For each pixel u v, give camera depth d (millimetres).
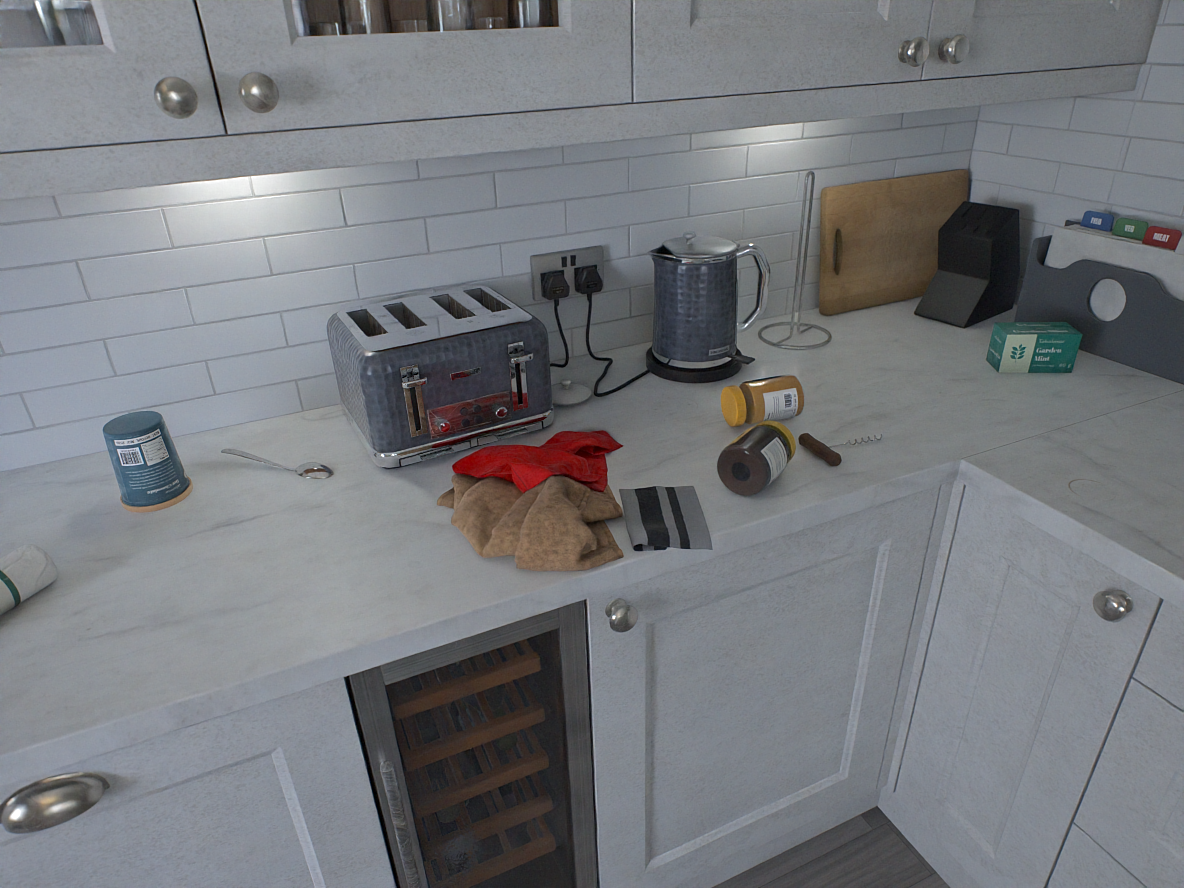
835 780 1464
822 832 1629
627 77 1026
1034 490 1082
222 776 887
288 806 945
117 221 1144
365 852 1022
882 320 1693
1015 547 1136
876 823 1645
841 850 1594
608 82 1018
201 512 1101
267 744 883
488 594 922
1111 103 1473
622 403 1369
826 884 1533
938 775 1402
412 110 934
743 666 1206
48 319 1160
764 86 1113
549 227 1426
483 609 905
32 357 1172
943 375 1430
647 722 1159
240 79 849
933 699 1368
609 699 1095
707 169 1509
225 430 1326
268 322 1292
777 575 1133
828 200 1631
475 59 939
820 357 1523
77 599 939
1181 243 1336
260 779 911
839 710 1376
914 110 1245
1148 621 976
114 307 1189
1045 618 1126
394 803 939
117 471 1086
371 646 861
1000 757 1267
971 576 1225
